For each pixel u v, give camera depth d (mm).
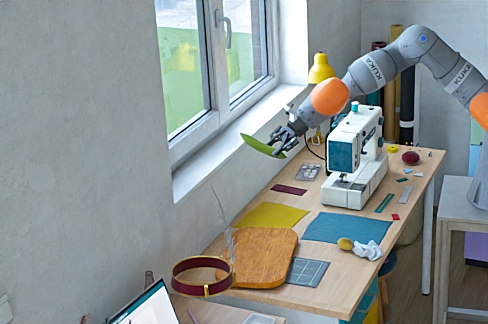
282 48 4046
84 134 2453
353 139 3369
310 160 3935
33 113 2233
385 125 4510
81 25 2374
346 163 3401
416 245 4676
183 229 3085
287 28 3995
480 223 3269
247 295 2956
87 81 2433
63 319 2474
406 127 4455
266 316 2835
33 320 2345
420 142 4816
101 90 2503
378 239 3241
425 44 3156
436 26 4519
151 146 2805
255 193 3646
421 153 3941
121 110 2614
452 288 4274
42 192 2310
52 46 2269
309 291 2943
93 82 2461
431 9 4495
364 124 3493
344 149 3380
